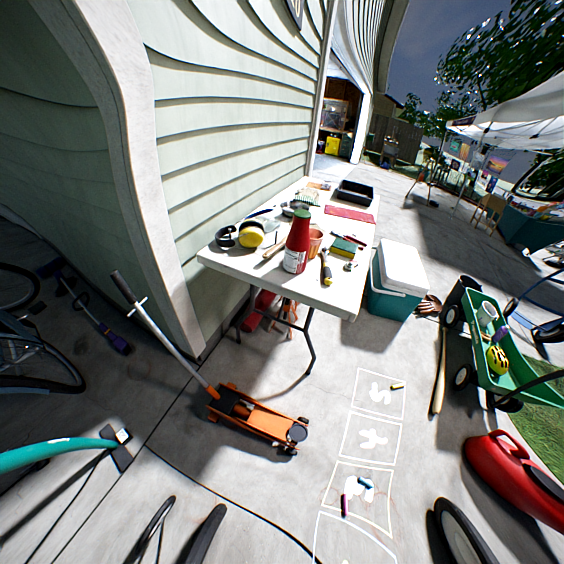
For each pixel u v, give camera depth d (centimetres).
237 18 47.5
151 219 57.3
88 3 26.6
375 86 480.8
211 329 119.1
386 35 329.5
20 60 38.6
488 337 115.9
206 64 46.1
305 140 152.0
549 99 205.3
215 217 89.5
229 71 57.1
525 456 68.2
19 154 71.3
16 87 44.1
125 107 33.3
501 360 90.6
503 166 394.7
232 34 47.7
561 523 62.9
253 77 69.8
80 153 52.3
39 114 48.4
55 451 49.3
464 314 141.4
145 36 31.9
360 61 204.7
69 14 27.2
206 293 103.3
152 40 32.9
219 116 65.5
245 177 99.0
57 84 37.7
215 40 44.7
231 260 75.0
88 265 117.3
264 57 67.3
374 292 155.1
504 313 164.9
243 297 147.4
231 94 64.1
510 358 100.1
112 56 28.6
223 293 119.9
